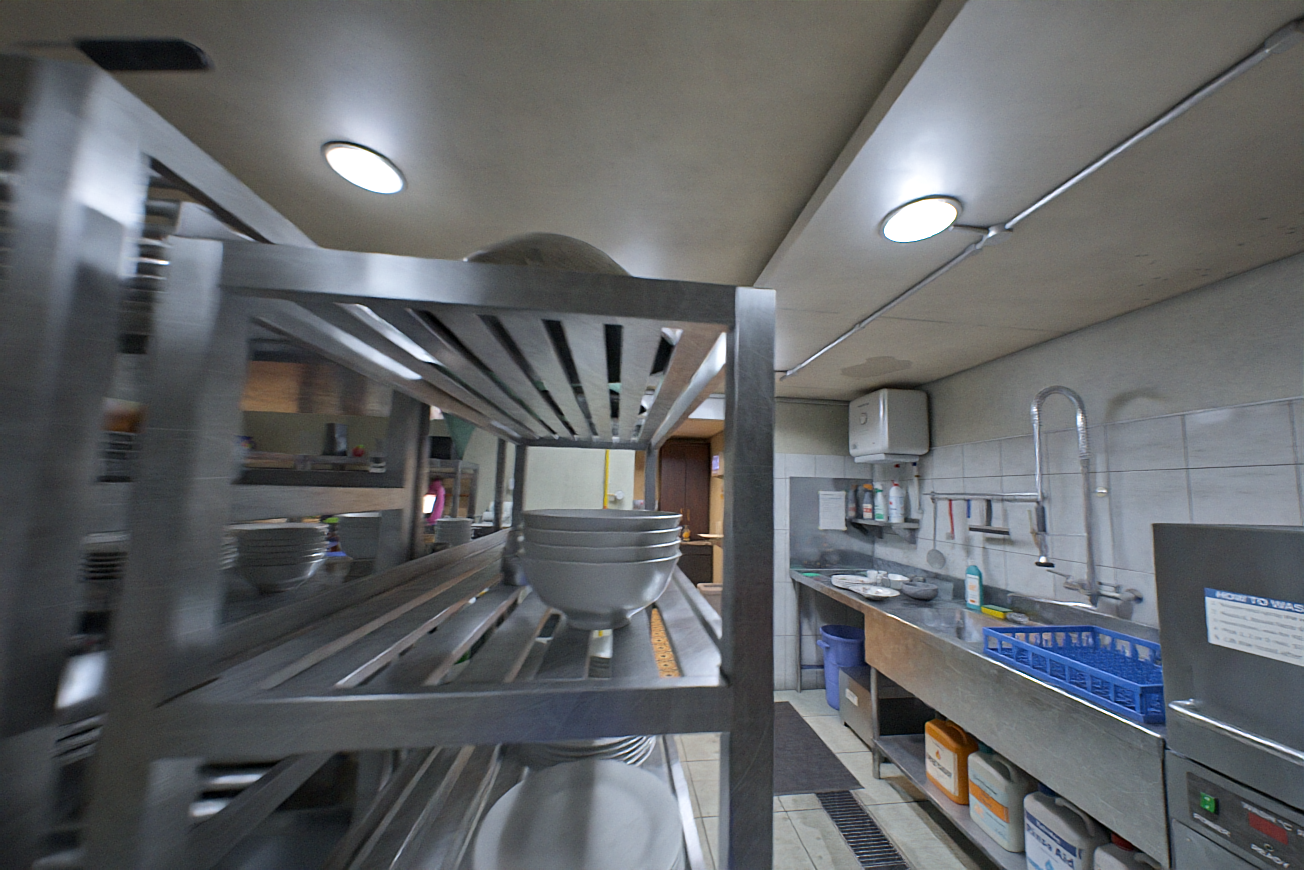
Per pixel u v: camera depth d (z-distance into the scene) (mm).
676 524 523
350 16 842
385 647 426
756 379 388
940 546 2681
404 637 457
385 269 355
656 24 842
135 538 314
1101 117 857
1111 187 1046
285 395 1183
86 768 419
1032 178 1023
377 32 870
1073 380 1932
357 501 663
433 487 2826
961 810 1723
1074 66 758
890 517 2962
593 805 563
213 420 339
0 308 299
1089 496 1779
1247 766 880
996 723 1492
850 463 3397
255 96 1022
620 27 849
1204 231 1204
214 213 435
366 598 606
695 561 5366
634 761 749
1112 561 1753
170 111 1069
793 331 2011
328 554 2354
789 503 3302
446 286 360
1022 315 1776
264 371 933
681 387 727
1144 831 1072
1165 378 1606
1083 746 1217
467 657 1364
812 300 1688
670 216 1426
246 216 451
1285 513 1305
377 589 633
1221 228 1189
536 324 466
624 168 1220
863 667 2771
